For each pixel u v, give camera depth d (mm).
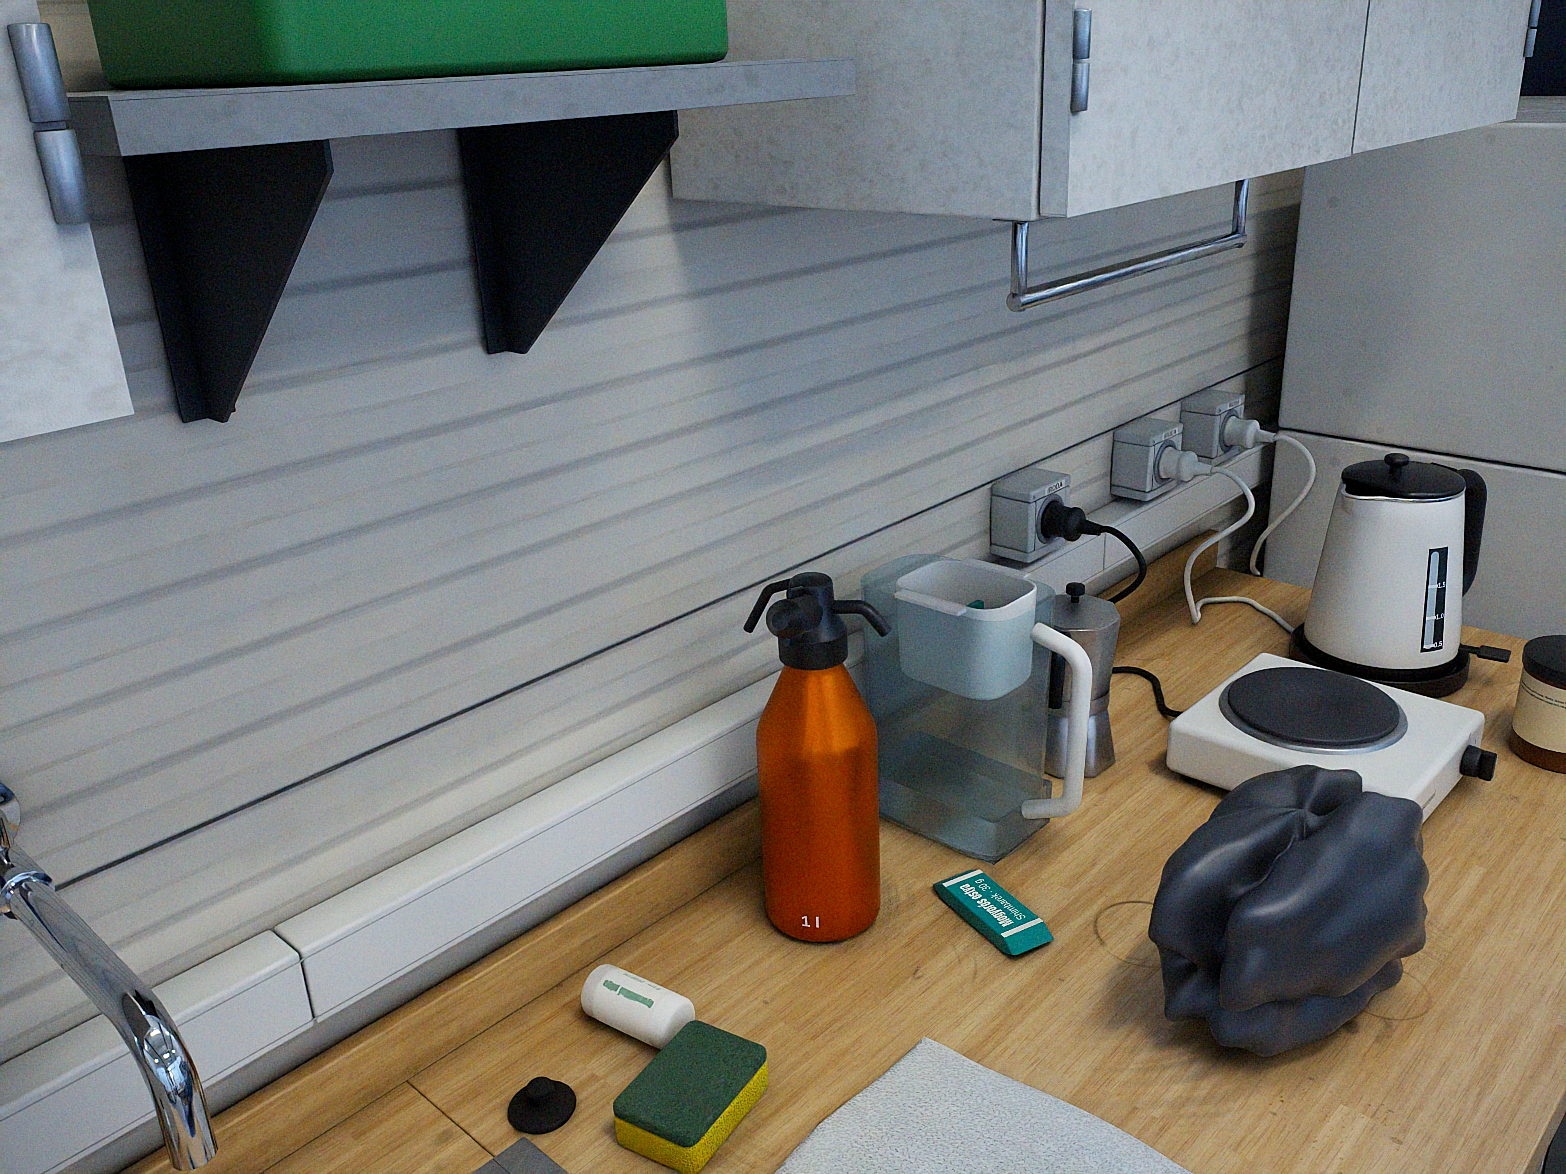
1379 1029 923
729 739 1061
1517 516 1515
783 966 1013
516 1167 838
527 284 820
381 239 783
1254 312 1694
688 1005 929
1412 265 1509
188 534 738
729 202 891
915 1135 846
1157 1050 913
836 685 974
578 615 965
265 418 755
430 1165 845
